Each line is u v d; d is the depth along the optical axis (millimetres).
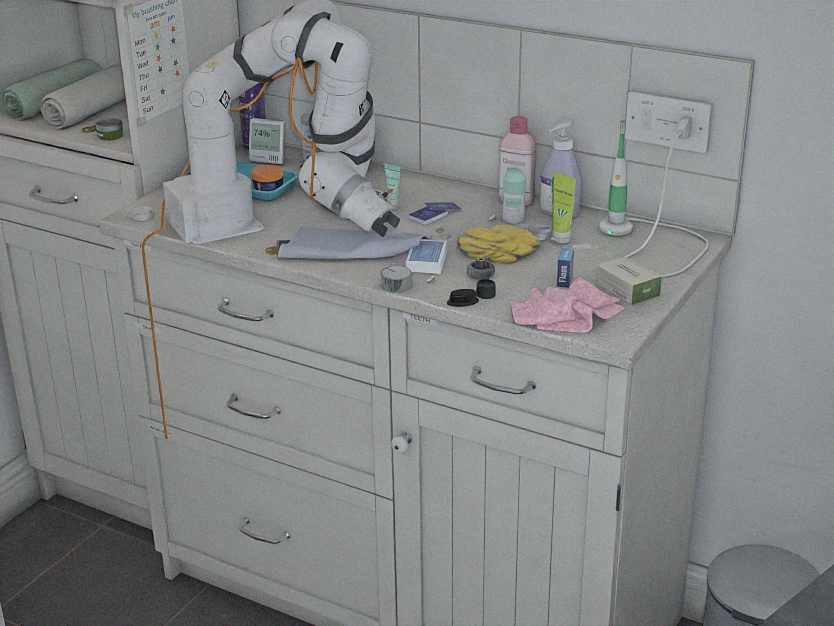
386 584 2408
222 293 2309
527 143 2310
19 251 2674
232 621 2658
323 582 2506
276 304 2254
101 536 2908
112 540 2895
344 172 2179
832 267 2189
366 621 2481
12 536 2912
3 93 2581
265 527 2523
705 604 2387
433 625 2402
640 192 2300
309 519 2449
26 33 2645
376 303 2094
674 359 2149
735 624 2284
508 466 2147
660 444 2194
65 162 2483
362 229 2288
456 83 2393
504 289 2081
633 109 2227
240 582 2624
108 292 2590
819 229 2172
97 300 2617
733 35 2106
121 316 2602
